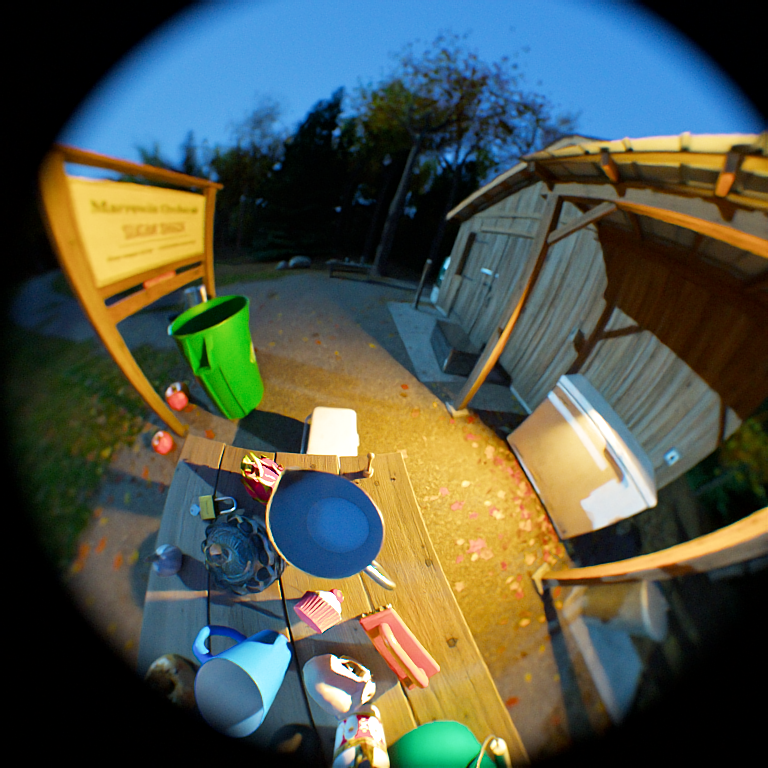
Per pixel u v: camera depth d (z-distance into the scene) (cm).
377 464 34.0
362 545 18.2
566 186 43.6
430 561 17.8
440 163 479.2
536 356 185.9
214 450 18.1
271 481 16.3
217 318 74.9
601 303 103.4
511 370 221.0
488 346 126.4
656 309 47.5
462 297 331.6
